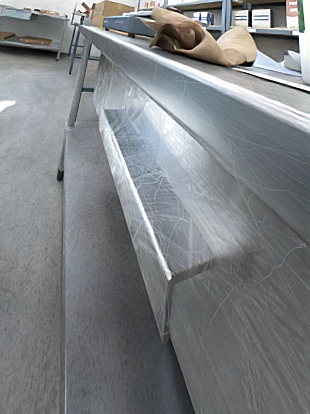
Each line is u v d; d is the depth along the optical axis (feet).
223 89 0.234
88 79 6.471
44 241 1.593
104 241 1.166
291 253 0.176
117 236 1.208
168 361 0.776
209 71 0.310
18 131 2.972
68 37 10.801
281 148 0.164
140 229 0.275
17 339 1.094
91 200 1.420
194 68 0.312
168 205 0.301
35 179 2.172
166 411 0.671
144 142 0.461
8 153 2.482
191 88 0.285
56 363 1.042
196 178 0.295
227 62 0.426
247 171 0.186
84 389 0.683
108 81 0.869
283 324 0.171
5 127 3.009
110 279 0.995
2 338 1.088
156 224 0.267
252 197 0.217
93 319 0.849
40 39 8.914
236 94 0.217
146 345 0.806
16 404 0.913
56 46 8.657
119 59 0.645
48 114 3.661
